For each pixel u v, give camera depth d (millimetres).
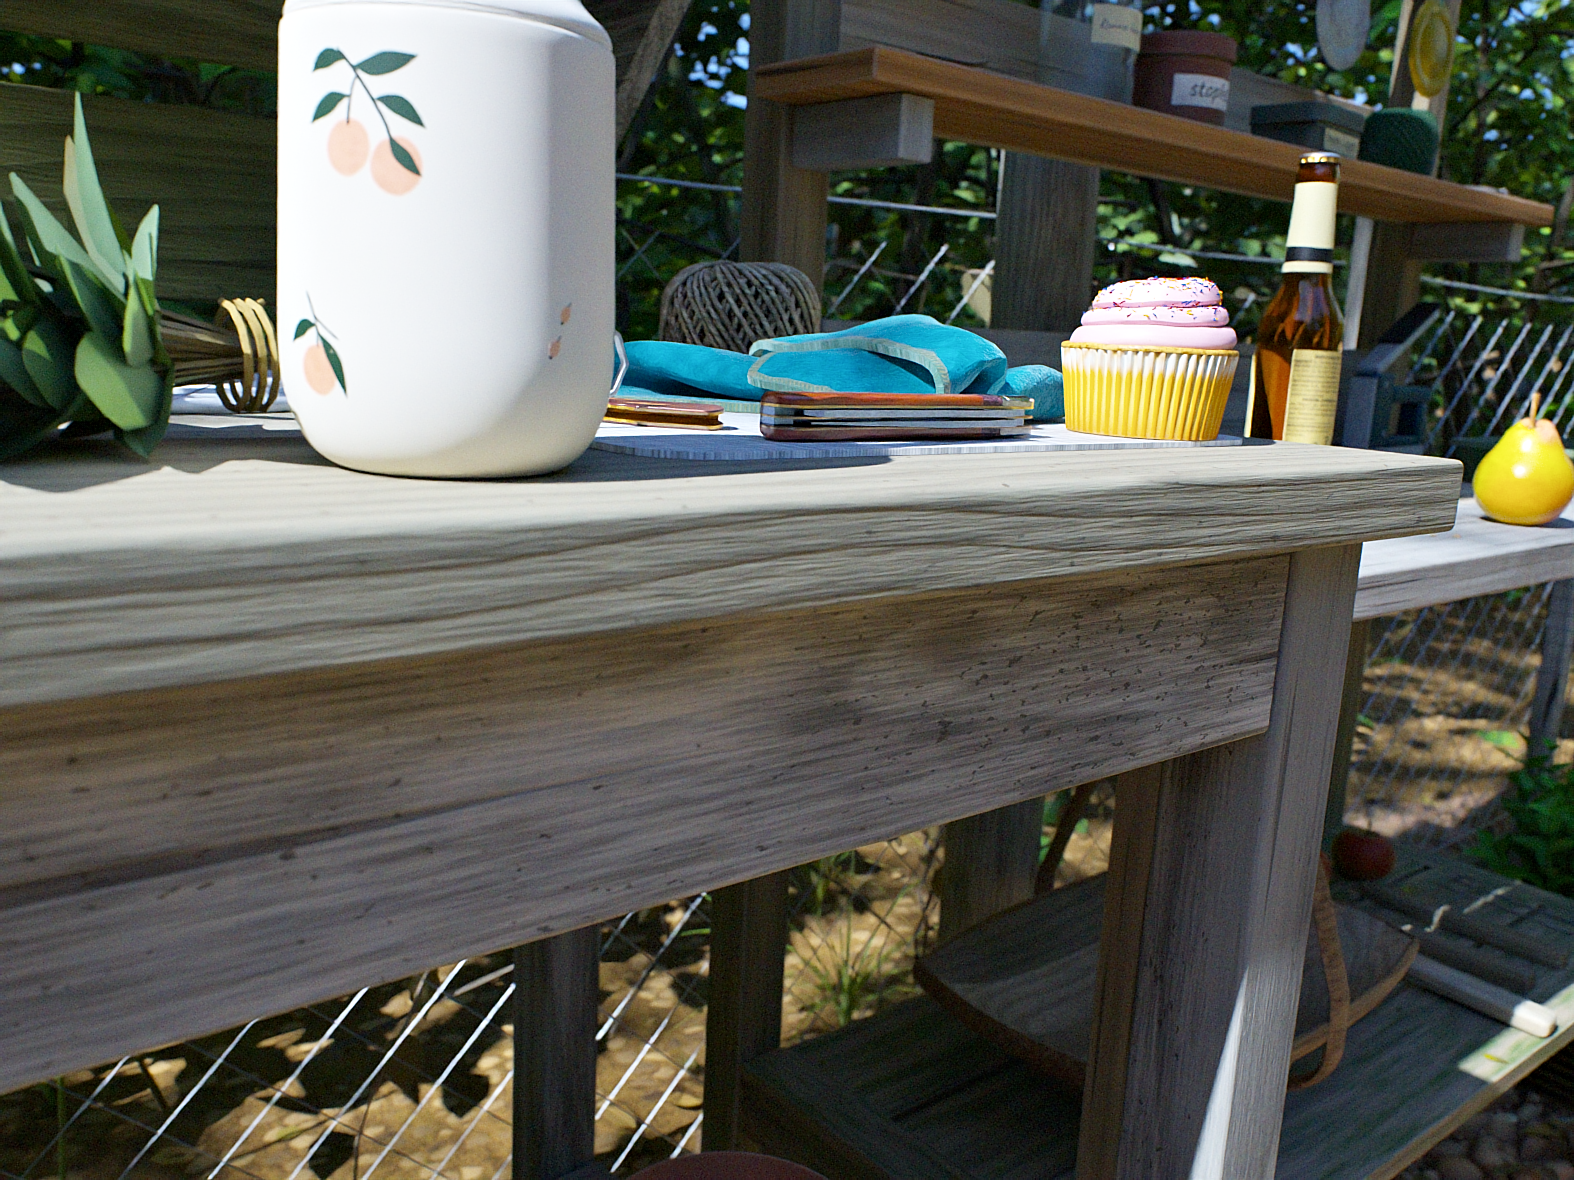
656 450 332
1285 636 450
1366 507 426
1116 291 459
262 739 231
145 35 672
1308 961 1106
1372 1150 956
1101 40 945
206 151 700
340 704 239
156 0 672
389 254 247
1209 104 1025
